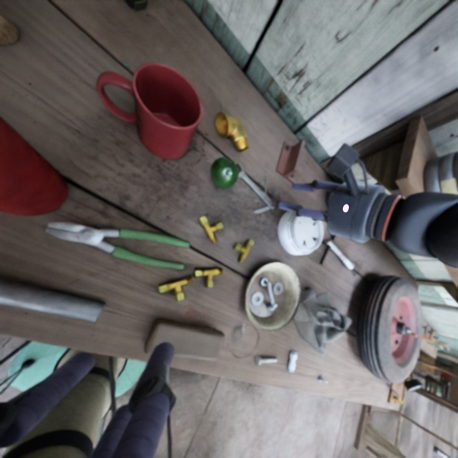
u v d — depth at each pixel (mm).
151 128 248
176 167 329
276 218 453
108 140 277
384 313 528
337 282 585
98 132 271
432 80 316
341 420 1956
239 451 1289
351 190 238
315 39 329
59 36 251
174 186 326
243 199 403
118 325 278
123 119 275
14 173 156
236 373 383
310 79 384
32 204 203
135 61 298
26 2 235
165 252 315
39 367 668
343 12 290
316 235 473
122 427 112
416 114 355
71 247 252
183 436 1092
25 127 231
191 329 297
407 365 599
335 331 523
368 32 297
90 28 269
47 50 244
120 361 584
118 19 287
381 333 516
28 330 228
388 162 403
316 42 332
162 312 310
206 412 1170
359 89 366
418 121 349
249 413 1341
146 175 303
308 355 503
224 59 387
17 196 177
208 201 359
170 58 328
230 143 389
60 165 248
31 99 235
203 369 346
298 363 482
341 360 586
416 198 207
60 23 251
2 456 273
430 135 386
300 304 441
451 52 282
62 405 345
